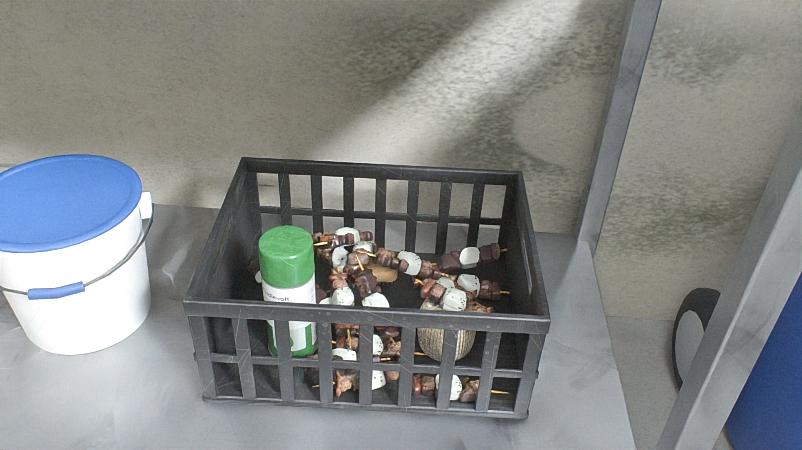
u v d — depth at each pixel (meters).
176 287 1.036
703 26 1.001
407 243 1.077
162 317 0.986
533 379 0.815
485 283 1.009
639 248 1.245
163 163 1.209
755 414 1.017
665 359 1.262
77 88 1.133
